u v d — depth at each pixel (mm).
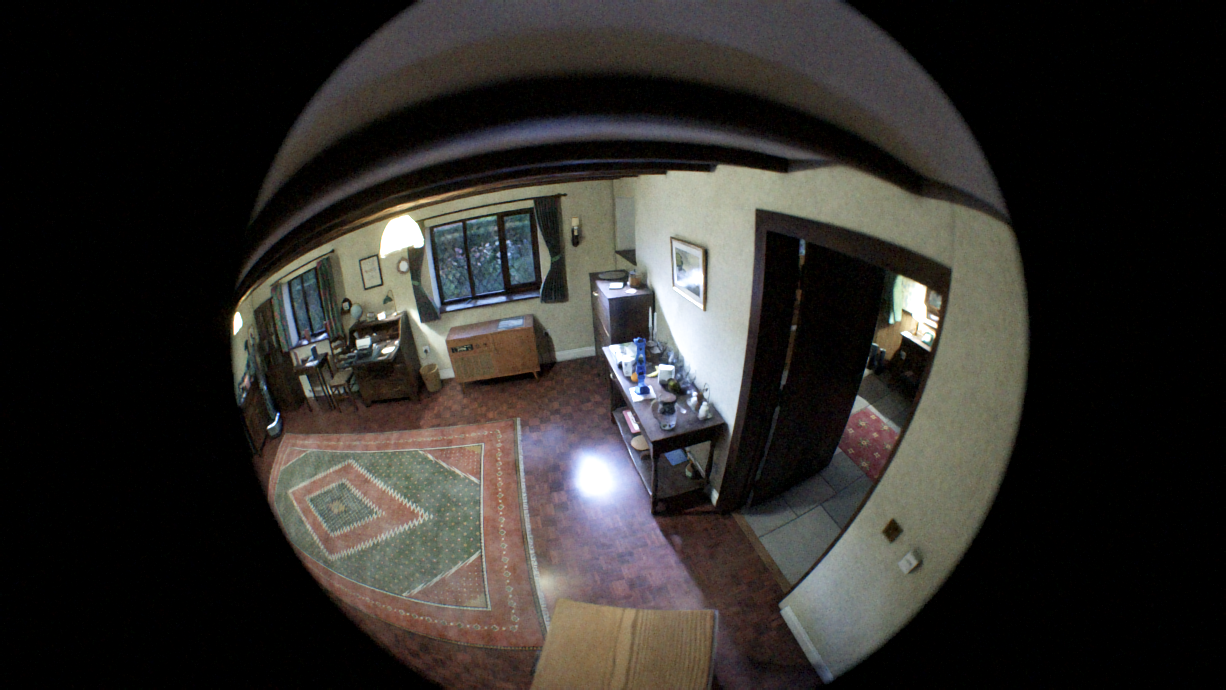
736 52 219
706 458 2385
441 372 3992
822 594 1000
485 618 1301
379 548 1549
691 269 2172
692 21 161
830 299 1605
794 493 2262
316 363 2832
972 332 460
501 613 1374
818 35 123
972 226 382
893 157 483
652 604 1540
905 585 480
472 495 2339
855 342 1854
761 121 389
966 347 488
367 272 3153
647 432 1950
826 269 1513
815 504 2105
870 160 464
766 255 1425
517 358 3755
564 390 3813
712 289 1985
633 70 303
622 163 1555
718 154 1029
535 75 286
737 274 1696
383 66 113
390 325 3340
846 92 237
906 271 707
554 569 1789
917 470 657
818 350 1724
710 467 2187
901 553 604
